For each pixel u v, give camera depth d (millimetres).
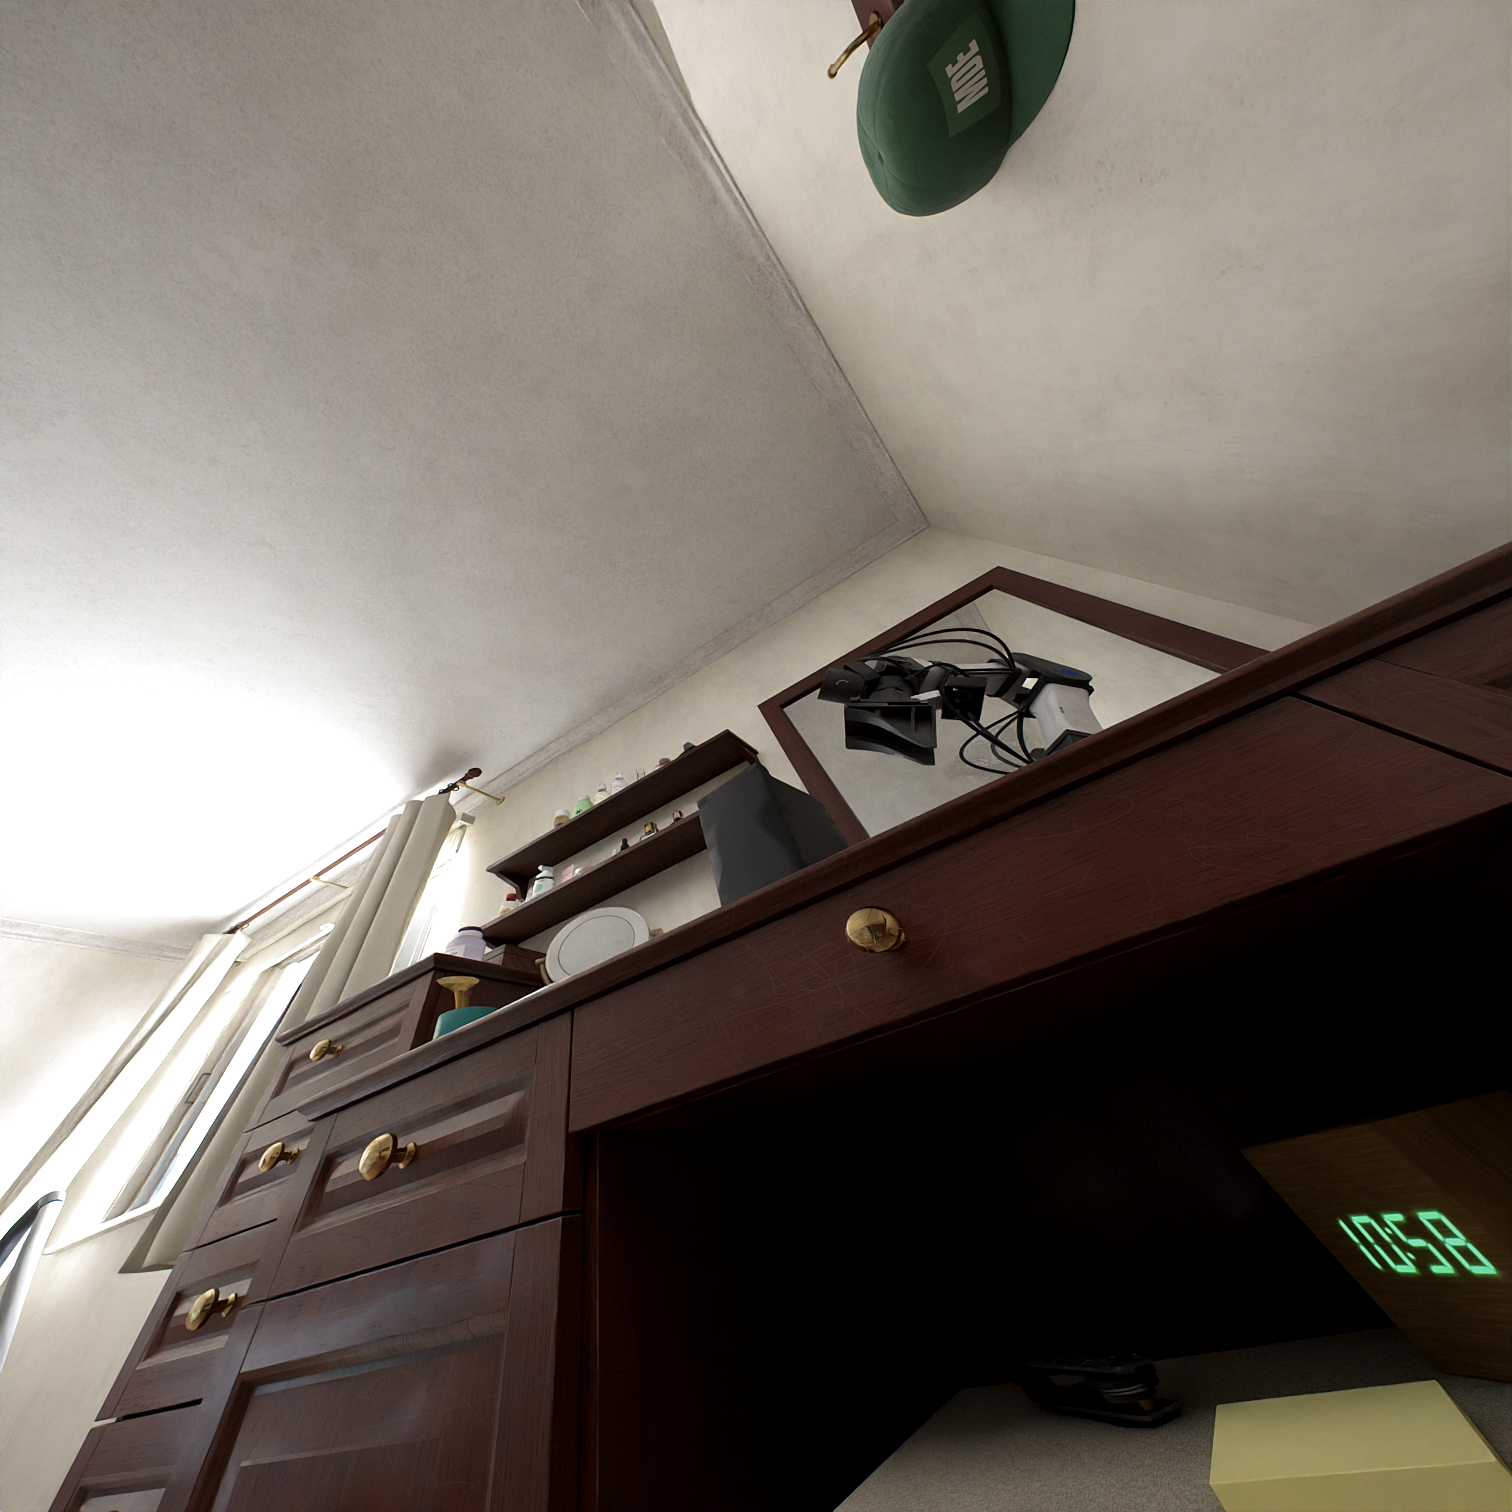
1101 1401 243
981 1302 501
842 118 734
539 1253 308
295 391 1213
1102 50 463
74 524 1323
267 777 2001
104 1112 1783
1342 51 365
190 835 2146
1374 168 394
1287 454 608
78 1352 1249
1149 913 253
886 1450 349
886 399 1253
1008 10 480
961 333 878
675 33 862
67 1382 1197
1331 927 298
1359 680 270
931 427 1190
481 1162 386
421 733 1976
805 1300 385
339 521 1420
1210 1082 514
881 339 1076
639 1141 379
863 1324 407
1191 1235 460
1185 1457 193
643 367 1293
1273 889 235
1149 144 488
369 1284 360
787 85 764
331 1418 315
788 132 835
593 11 913
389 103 951
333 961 1435
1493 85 330
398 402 1260
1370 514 587
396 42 907
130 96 901
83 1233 1573
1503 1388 189
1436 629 266
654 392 1333
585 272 1154
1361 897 265
